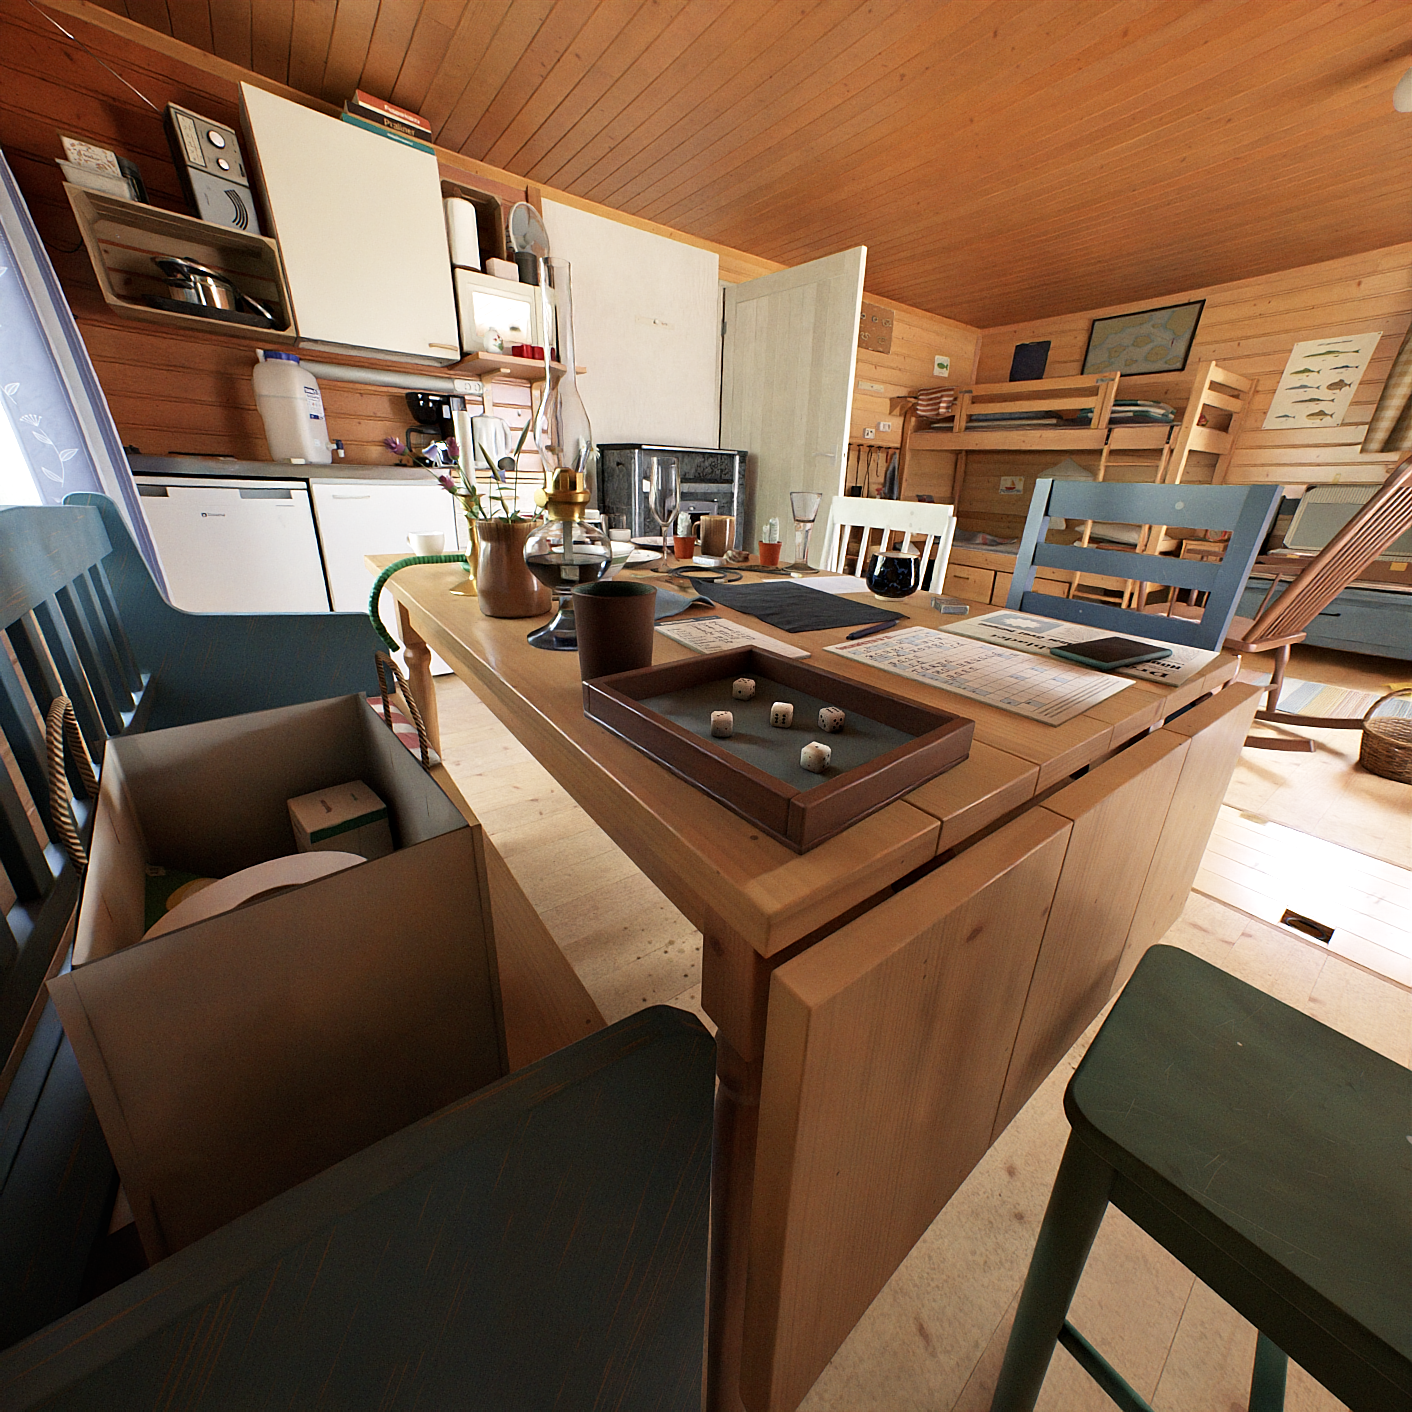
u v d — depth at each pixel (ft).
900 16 5.763
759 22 5.874
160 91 6.981
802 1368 1.259
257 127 6.727
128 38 6.774
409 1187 0.844
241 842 1.680
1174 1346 2.324
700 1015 3.499
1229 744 2.297
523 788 5.864
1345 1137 1.583
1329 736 7.960
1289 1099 1.659
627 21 5.948
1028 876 1.297
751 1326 1.207
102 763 1.352
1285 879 4.985
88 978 0.834
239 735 1.609
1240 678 10.194
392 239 7.619
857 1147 1.133
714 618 2.637
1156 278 12.412
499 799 5.654
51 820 1.925
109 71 6.768
